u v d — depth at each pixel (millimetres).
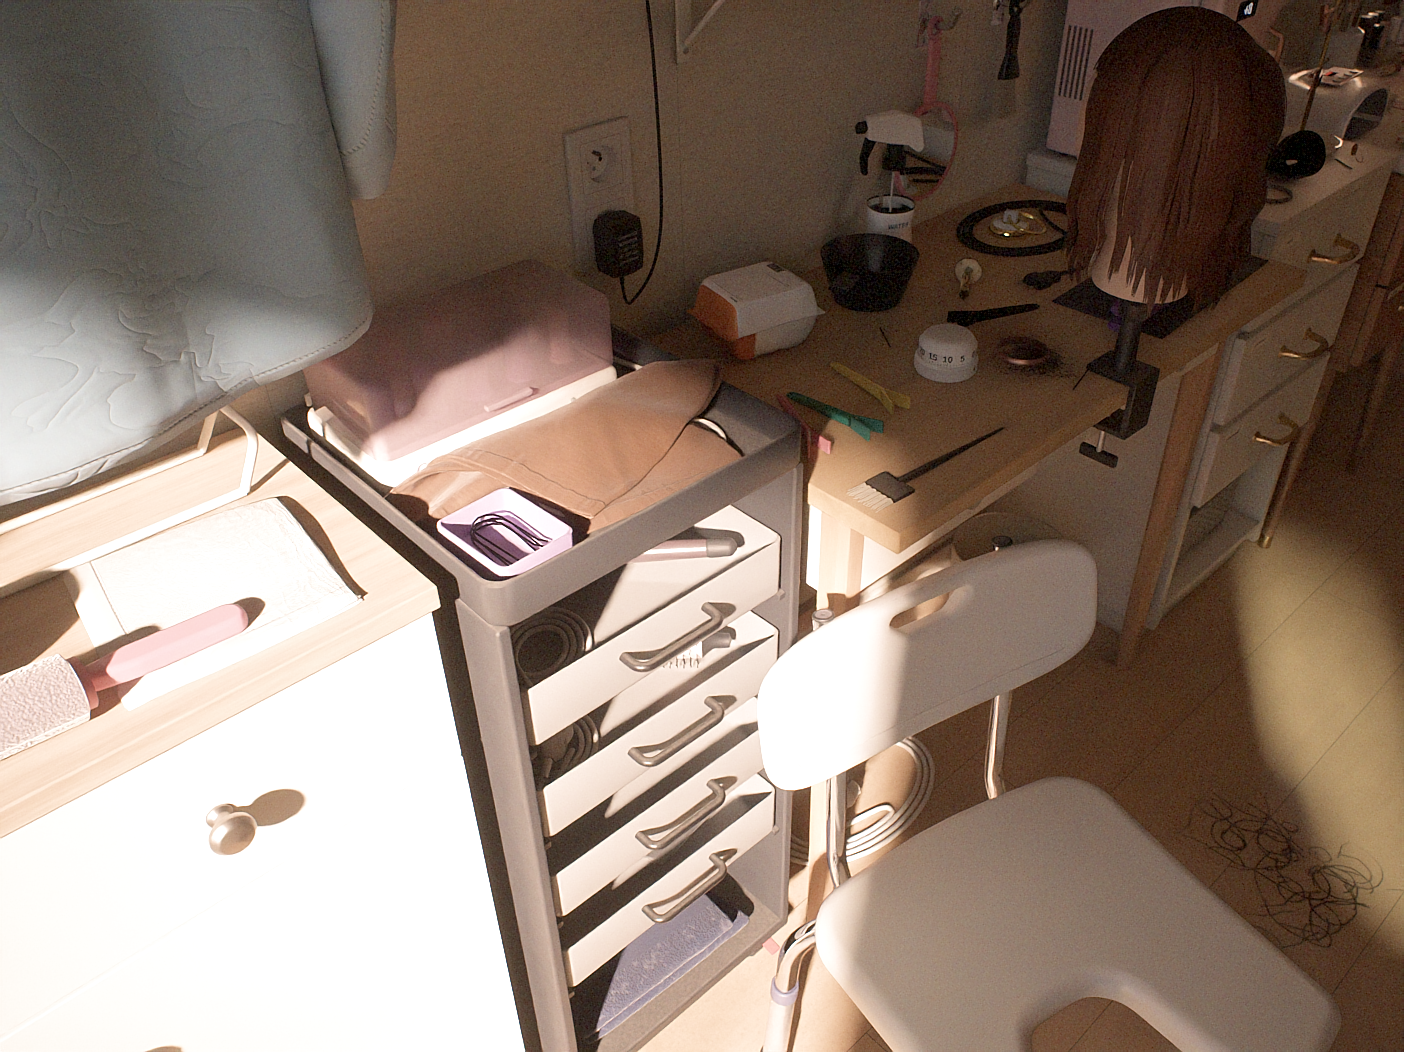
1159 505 1810
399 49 1050
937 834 1276
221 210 700
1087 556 1233
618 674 1056
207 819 843
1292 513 2376
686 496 994
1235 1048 1074
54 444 652
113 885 813
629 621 1149
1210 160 1088
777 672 1080
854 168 1556
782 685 1078
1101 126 1135
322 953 993
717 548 1155
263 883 911
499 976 1193
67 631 855
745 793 1429
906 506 1119
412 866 1025
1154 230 1136
